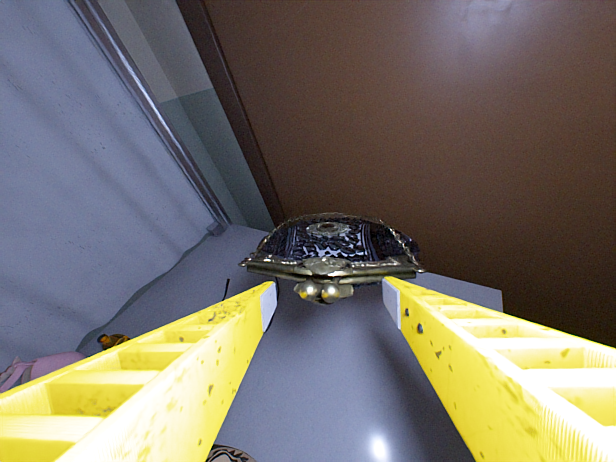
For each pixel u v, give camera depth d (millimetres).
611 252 344
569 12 222
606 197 303
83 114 443
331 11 319
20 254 408
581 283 400
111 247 531
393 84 341
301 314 437
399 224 526
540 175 324
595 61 234
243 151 623
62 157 425
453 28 270
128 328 512
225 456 266
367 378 330
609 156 275
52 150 412
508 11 241
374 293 435
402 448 267
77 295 486
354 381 331
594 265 369
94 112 456
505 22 247
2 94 355
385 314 398
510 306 522
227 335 57
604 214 317
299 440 294
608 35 219
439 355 52
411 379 317
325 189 573
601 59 231
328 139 467
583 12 218
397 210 501
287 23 358
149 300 568
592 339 468
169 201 621
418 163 404
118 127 499
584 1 214
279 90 448
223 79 488
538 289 453
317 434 295
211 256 650
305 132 485
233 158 699
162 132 523
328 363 358
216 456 263
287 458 284
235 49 436
